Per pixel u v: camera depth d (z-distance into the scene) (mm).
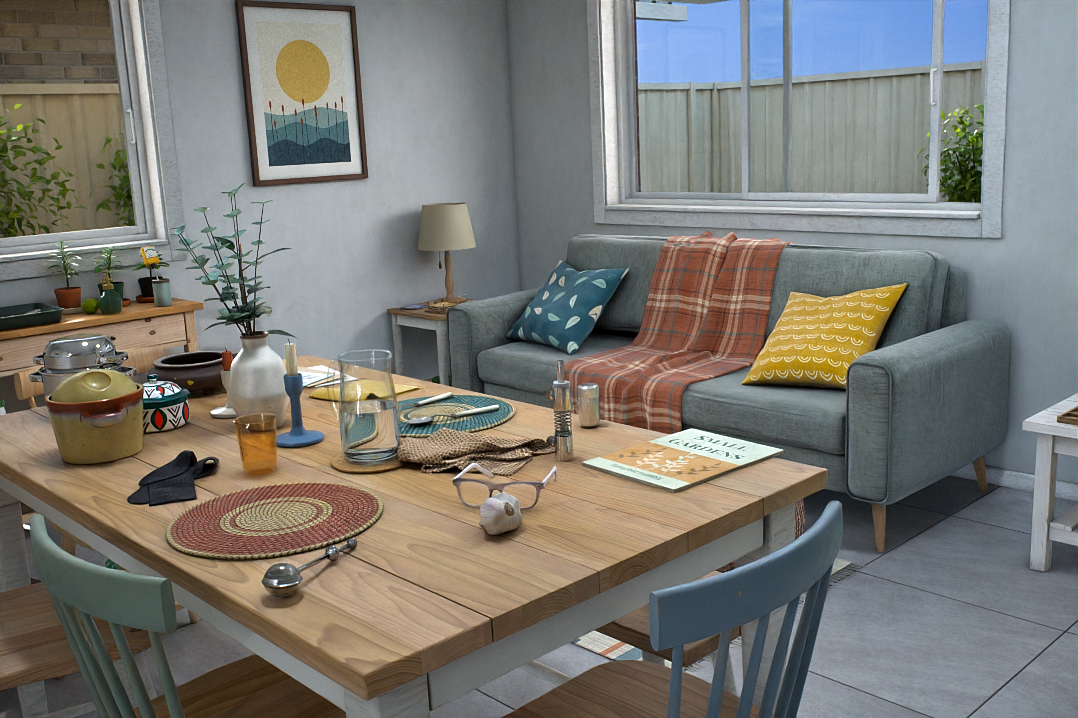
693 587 1175
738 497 1603
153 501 1696
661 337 4289
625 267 4478
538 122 5192
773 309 3943
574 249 4701
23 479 1890
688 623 1175
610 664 1729
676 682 1202
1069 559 3138
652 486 1670
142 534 1562
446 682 1260
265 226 4465
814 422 3303
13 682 1794
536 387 4223
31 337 3554
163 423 2125
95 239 4070
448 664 1259
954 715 2347
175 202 4171
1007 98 3548
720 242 4168
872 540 3353
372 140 4779
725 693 1623
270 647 1373
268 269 4499
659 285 4343
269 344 4545
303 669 1316
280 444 1983
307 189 4581
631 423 3850
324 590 1336
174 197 4166
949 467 3375
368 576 1373
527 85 5202
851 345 3469
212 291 4336
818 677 2537
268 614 1274
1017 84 3516
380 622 1239
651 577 1506
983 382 3476
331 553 1412
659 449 1842
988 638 2686
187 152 4193
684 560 1554
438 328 4663
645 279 4413
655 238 4432
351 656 1160
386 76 4789
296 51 4453
